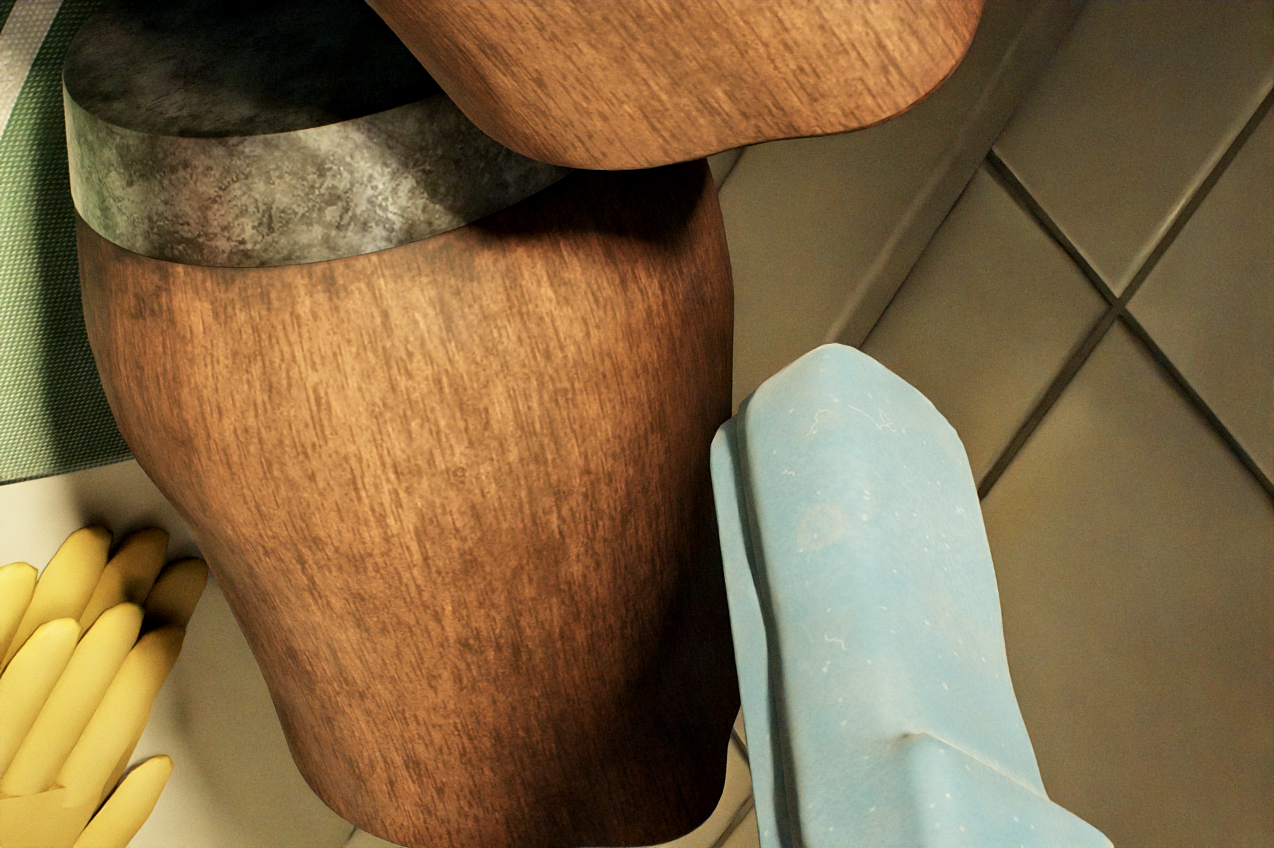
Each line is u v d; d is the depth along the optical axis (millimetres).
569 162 364
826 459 157
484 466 444
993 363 632
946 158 610
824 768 142
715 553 507
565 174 434
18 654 645
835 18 329
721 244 482
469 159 424
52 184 533
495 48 345
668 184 459
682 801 509
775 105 341
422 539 452
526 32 339
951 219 638
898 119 620
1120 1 585
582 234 439
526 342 437
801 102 339
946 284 642
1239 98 562
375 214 422
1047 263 614
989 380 634
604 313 444
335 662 484
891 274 638
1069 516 618
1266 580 573
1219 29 563
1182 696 597
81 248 464
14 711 660
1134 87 585
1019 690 639
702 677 511
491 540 455
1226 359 574
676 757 506
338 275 426
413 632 470
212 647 725
